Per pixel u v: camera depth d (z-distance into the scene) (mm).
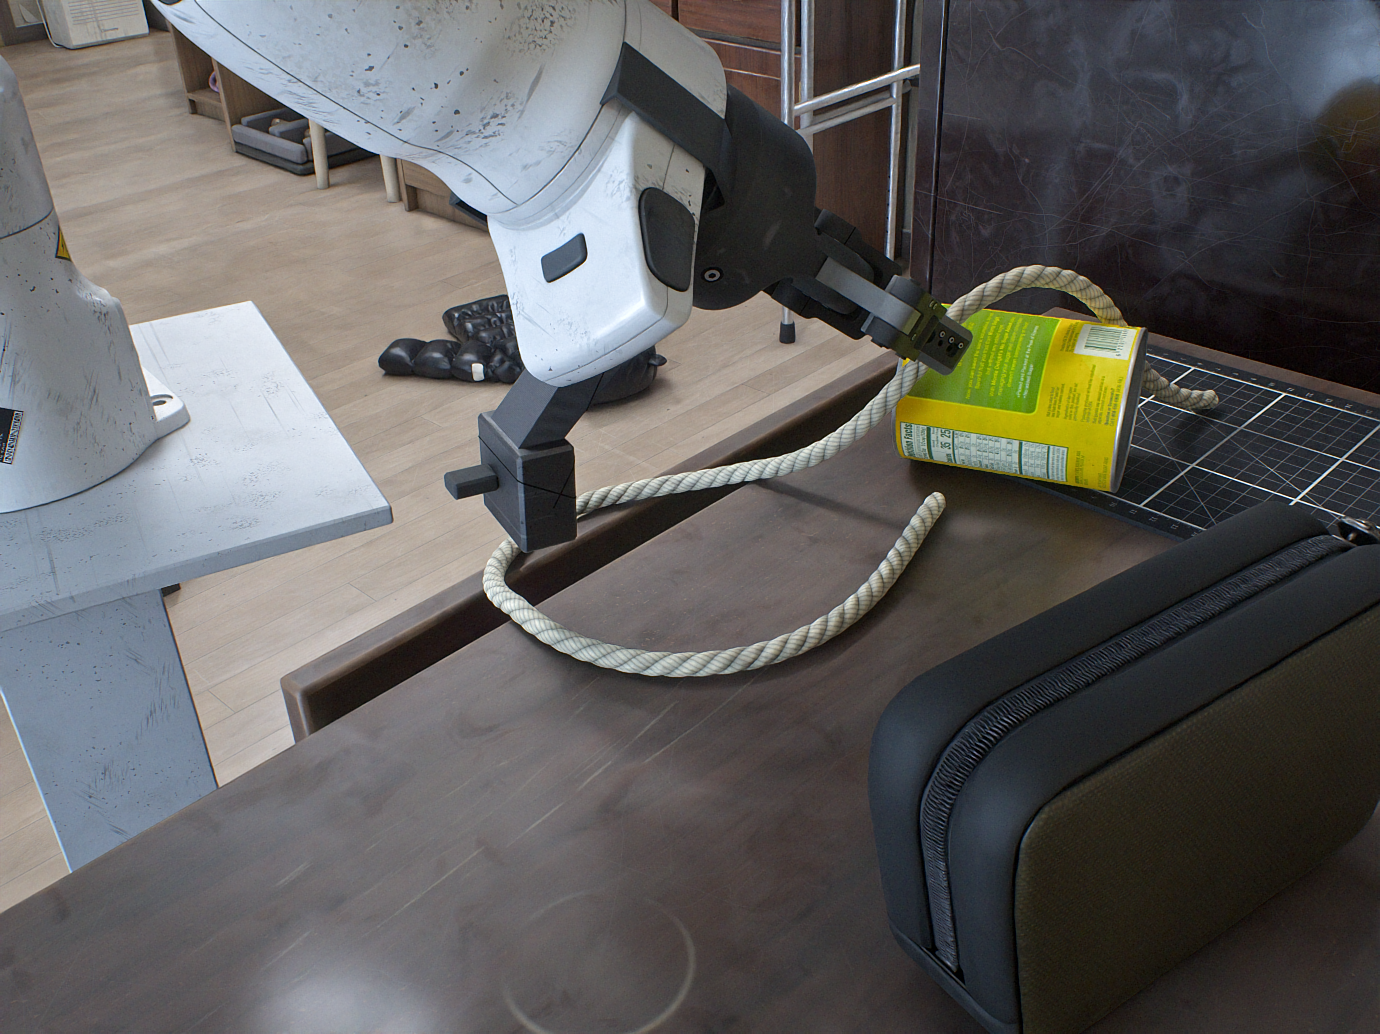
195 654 1946
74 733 839
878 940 420
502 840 463
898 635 553
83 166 4023
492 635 563
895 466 670
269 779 494
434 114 402
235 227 3515
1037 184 862
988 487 650
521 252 457
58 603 671
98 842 883
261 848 464
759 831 462
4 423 726
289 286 3150
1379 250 735
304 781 492
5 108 686
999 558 598
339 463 774
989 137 873
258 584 2094
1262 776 369
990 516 628
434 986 412
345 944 427
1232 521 407
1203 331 824
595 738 506
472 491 517
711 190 462
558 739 506
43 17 5533
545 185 433
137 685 844
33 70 5095
